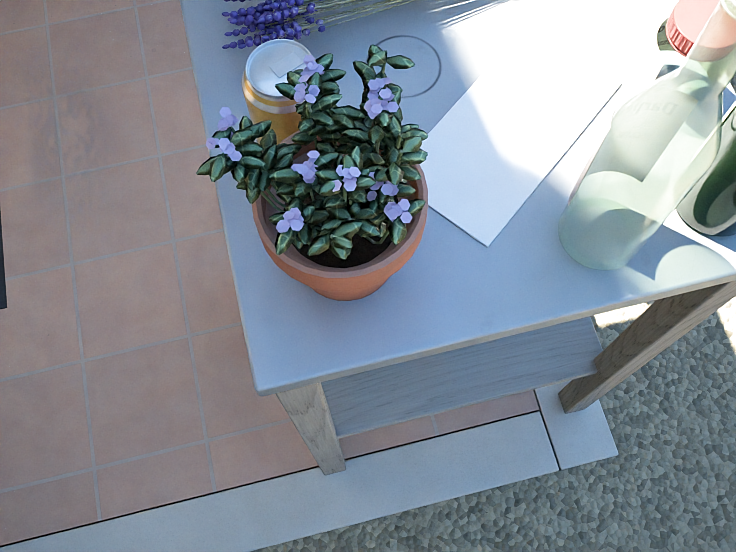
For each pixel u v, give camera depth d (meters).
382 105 0.461
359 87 0.705
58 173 1.505
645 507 1.253
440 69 0.711
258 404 1.324
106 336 1.375
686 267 0.632
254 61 0.581
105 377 1.347
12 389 1.341
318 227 0.481
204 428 1.310
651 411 1.313
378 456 1.288
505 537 1.239
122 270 1.424
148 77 1.588
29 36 1.634
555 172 0.668
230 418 1.316
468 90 0.698
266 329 0.617
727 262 0.633
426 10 0.737
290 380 0.601
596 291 0.625
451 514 1.254
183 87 1.578
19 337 1.377
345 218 0.467
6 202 1.482
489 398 1.084
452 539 1.239
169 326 1.381
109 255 1.436
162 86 1.579
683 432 1.298
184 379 1.343
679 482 1.267
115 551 1.236
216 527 1.248
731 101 0.693
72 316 1.391
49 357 1.362
